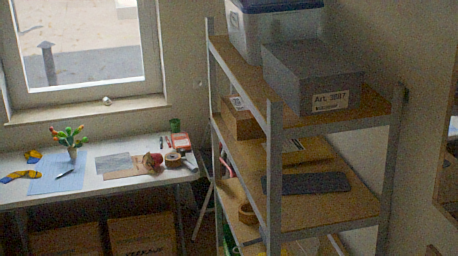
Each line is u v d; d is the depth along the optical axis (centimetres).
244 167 197.8
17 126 336.4
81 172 315.5
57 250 322.9
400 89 151.6
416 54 147.5
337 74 149.8
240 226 224.1
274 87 169.9
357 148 192.6
